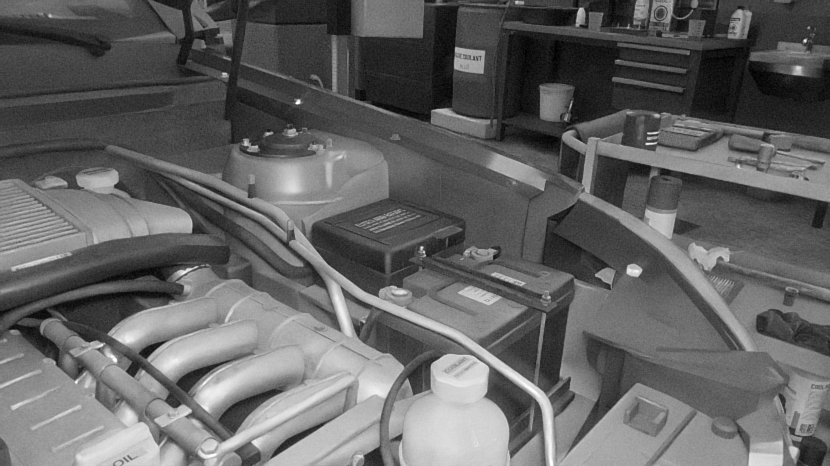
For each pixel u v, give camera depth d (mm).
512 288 875
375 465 898
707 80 4095
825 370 1274
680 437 600
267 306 858
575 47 5240
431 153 1121
